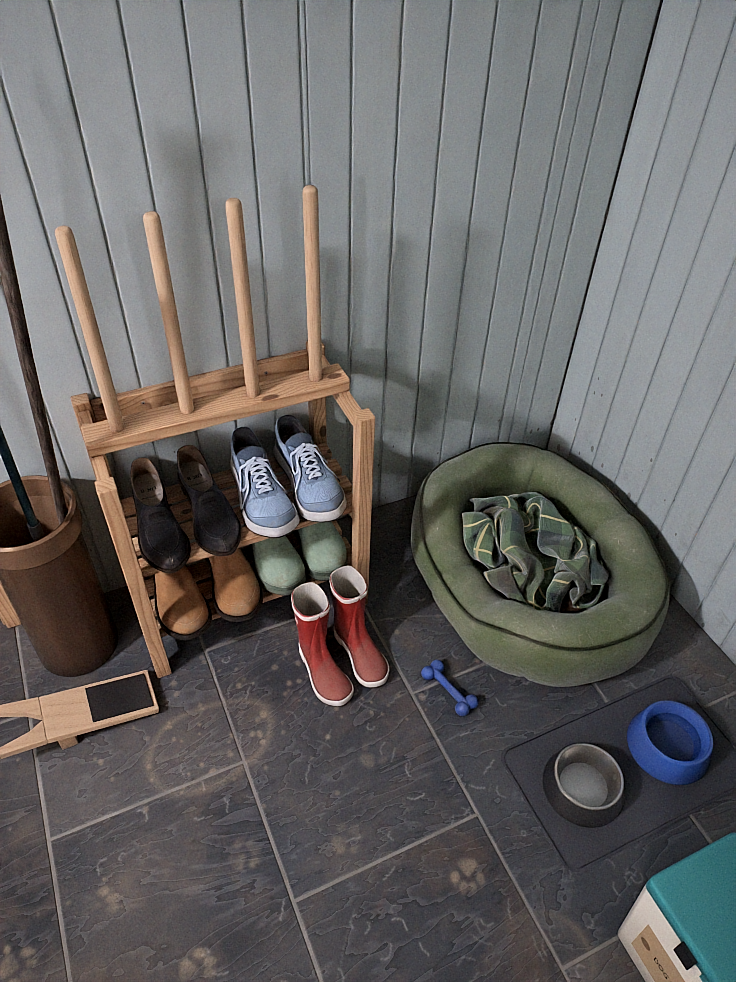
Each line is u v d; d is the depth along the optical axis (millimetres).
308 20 1249
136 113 1233
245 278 1329
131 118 1234
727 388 1614
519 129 1552
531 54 1454
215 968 1361
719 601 1820
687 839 1540
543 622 1675
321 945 1391
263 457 1674
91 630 1697
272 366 1661
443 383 1953
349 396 1570
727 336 1576
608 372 1961
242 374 1641
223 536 1587
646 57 1572
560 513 2018
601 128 1635
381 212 1545
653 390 1825
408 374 1879
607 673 1715
